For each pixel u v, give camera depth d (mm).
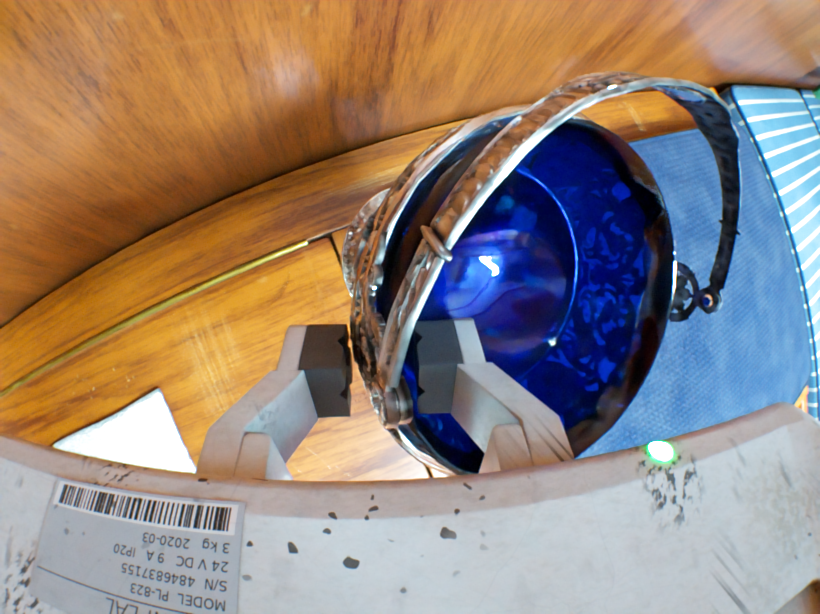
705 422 318
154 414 281
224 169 272
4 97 82
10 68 73
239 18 137
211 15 126
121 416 273
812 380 421
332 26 172
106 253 286
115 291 286
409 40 210
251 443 61
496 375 77
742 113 416
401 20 187
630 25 243
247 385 303
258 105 216
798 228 415
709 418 320
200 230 306
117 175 199
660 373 310
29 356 259
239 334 305
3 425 242
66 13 73
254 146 262
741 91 424
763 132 418
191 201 292
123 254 290
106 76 121
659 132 405
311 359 81
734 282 340
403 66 238
